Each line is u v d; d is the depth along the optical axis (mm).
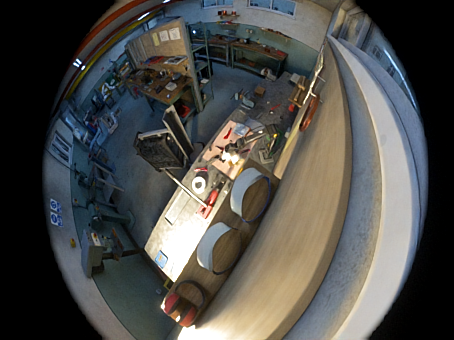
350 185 102
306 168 233
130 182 2058
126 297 600
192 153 2120
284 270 118
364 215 63
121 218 1527
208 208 1008
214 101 2681
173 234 1015
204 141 2339
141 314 568
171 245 982
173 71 1823
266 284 132
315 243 96
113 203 1871
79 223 551
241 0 1318
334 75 219
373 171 66
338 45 159
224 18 2050
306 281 74
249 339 65
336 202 94
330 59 310
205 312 266
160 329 562
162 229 1021
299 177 254
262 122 1396
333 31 431
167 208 1085
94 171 1234
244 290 177
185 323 219
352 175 103
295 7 982
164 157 1681
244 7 1528
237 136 1324
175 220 1033
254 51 2344
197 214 1070
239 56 3216
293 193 244
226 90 2816
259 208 423
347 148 110
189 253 971
